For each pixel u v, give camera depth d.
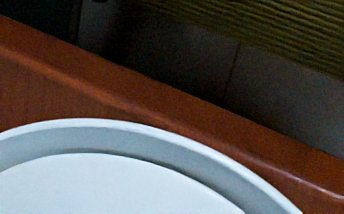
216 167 0.096
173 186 0.098
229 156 0.253
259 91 1.092
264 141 0.261
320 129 1.074
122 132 0.098
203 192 0.098
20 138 0.103
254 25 0.547
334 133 1.066
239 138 0.258
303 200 0.247
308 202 0.246
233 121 0.268
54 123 0.100
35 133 0.102
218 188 0.100
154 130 0.097
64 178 0.102
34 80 0.279
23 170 0.105
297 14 0.521
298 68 1.040
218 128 0.261
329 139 1.075
